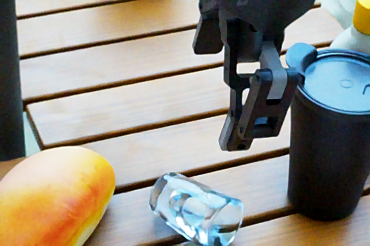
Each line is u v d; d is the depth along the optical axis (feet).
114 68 3.155
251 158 2.887
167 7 3.460
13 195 2.424
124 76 3.126
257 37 1.868
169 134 2.924
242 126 1.950
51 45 3.225
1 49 2.603
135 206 2.678
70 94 3.057
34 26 3.302
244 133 1.941
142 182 2.763
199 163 2.836
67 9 3.415
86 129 2.910
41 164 2.513
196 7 3.475
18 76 2.718
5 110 2.747
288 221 2.684
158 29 3.350
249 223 2.696
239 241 2.610
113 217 2.638
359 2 2.584
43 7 3.397
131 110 2.997
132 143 2.879
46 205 2.408
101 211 2.544
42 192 2.431
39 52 3.197
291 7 1.817
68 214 2.421
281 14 1.824
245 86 1.977
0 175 2.725
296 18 1.860
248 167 2.841
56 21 3.336
